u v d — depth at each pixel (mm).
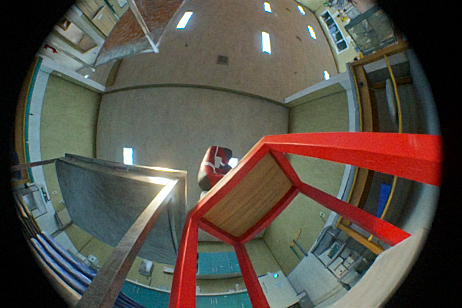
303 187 399
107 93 1618
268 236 2757
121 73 1827
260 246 2635
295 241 1677
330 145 129
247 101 2331
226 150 1028
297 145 213
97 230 332
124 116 1881
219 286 1333
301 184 419
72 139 934
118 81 1863
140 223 170
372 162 62
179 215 524
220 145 2386
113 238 363
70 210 255
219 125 2317
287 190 463
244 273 268
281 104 2412
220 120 2304
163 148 2189
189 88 2080
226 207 422
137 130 2012
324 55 2817
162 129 2124
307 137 194
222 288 1287
